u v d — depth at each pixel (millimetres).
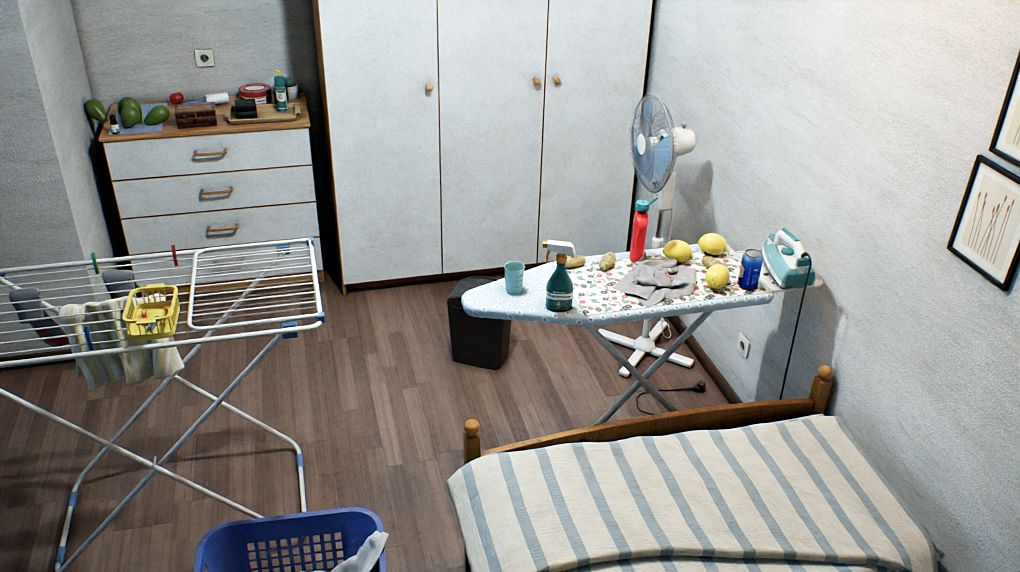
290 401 3604
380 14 3634
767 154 3188
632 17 3936
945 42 2261
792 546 2315
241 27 4077
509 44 3850
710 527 2365
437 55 3790
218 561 2692
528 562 2238
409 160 4010
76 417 3472
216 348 3901
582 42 3935
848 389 2863
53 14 3494
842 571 2276
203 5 3982
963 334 2322
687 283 2754
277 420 3500
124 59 4011
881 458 2731
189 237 4075
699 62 3623
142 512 3056
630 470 2545
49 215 3436
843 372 2880
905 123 2448
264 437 3411
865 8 2556
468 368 3836
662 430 2824
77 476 3193
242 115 3931
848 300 2808
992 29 2104
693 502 2443
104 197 4071
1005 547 2254
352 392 3667
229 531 2701
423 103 3886
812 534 2352
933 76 2319
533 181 4240
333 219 4478
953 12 2221
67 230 3487
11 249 3465
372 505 3124
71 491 3128
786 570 2286
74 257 3553
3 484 3144
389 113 3868
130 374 2676
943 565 2409
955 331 2350
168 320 2407
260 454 3329
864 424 2798
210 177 3953
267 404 3582
